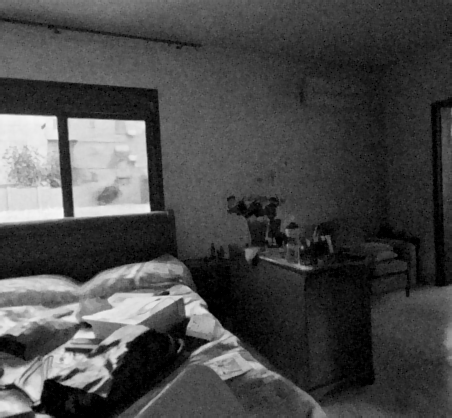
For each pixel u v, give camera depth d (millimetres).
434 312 3003
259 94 3599
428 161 3777
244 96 3529
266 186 3651
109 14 2733
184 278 2505
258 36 3252
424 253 3894
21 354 1527
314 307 1793
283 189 3737
